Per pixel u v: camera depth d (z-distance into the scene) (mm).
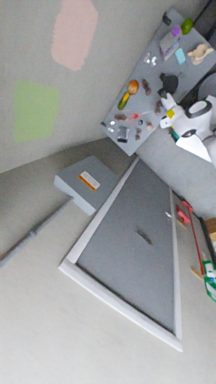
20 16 228
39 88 406
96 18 356
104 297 505
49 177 711
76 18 315
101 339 420
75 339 381
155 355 485
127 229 858
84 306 455
